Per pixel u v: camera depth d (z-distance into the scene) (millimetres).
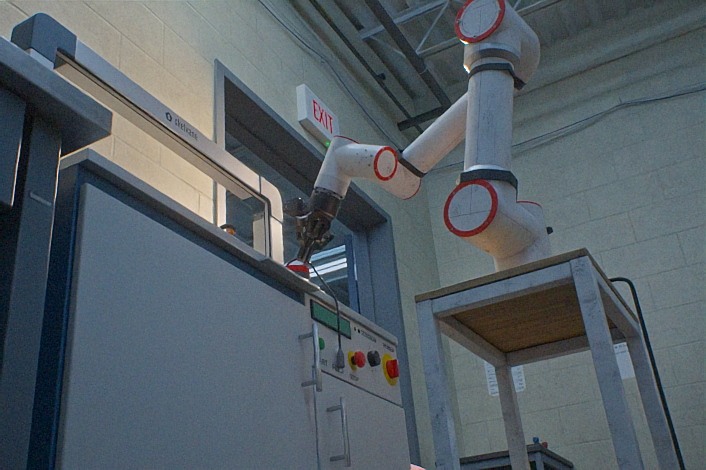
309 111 3537
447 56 4947
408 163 1784
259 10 3478
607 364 1177
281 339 1478
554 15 4730
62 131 1034
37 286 916
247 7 3374
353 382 1718
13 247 911
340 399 1548
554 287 1374
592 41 4792
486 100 1505
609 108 4567
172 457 1110
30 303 899
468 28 1571
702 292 3932
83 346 1017
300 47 3788
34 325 895
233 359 1316
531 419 4136
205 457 1176
